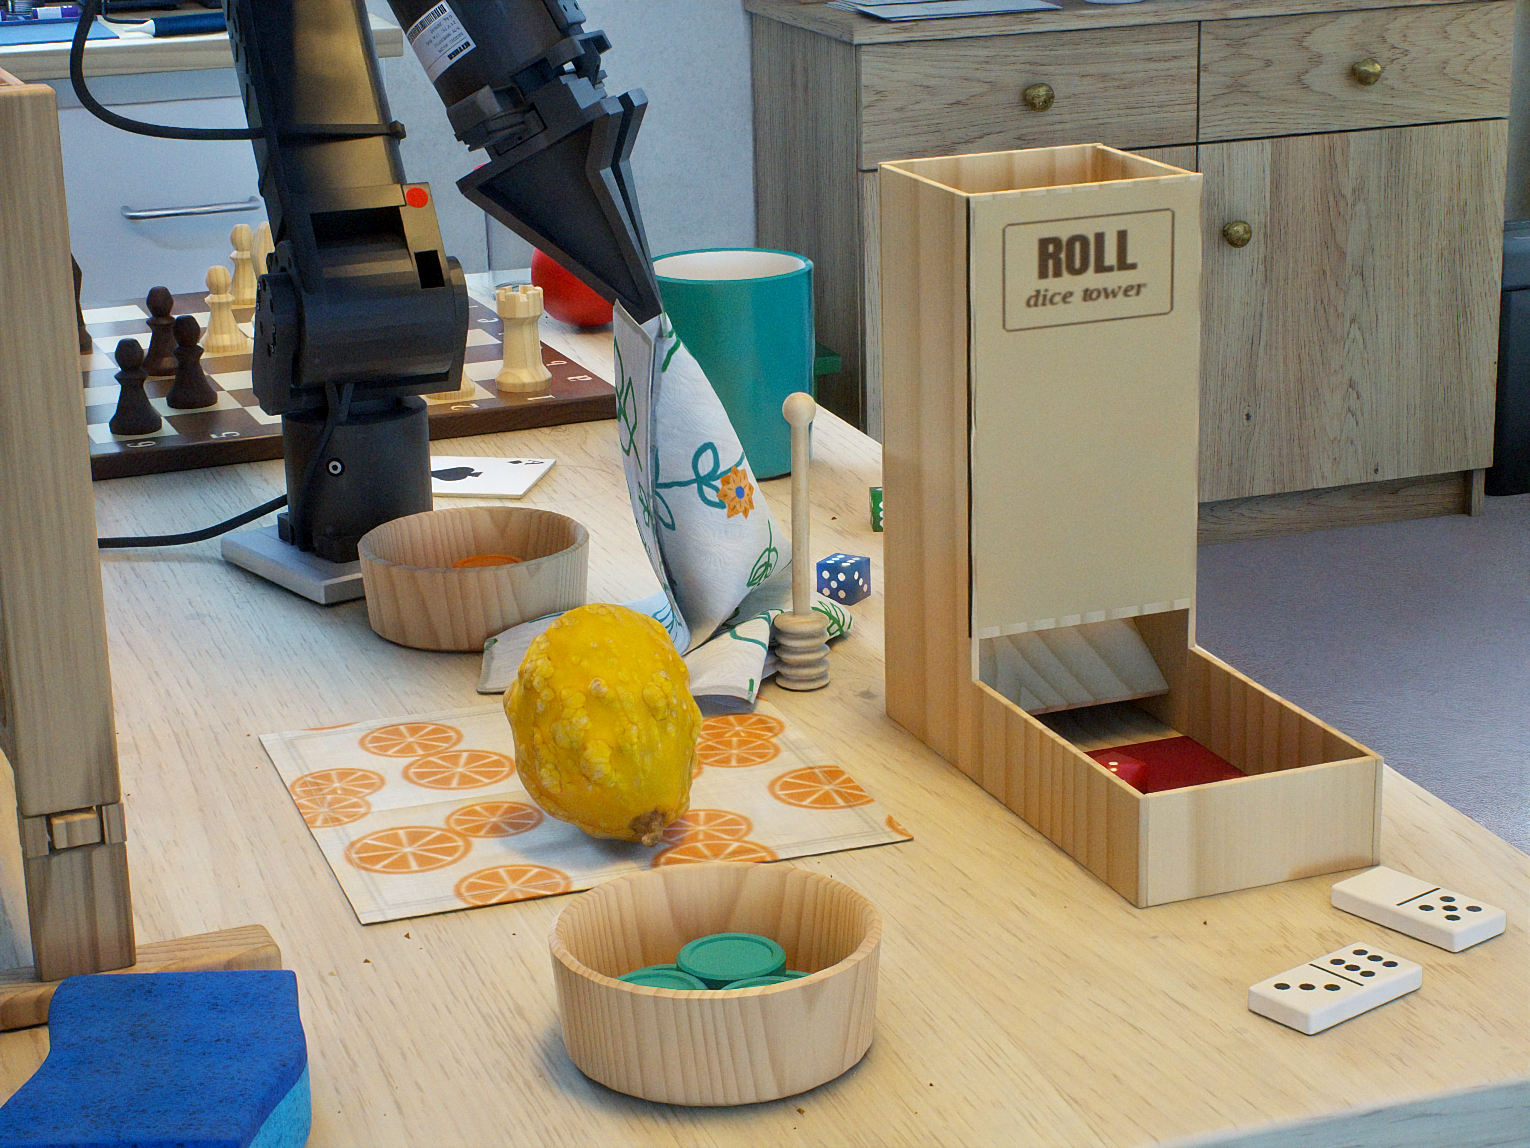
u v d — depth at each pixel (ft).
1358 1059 2.691
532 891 3.092
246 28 3.930
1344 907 2.998
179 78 10.110
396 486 4.125
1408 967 2.815
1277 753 3.267
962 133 11.798
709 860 3.160
